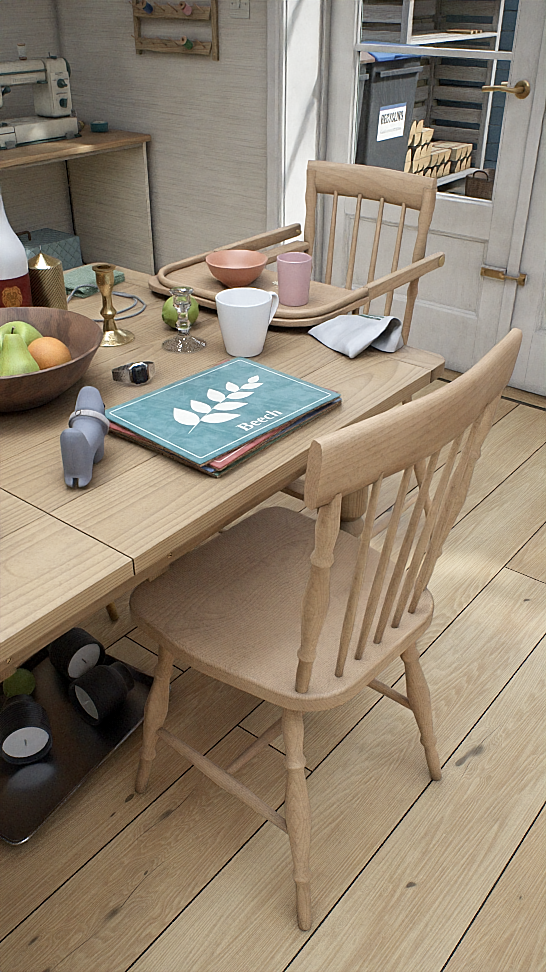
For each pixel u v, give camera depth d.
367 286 1.643
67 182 3.774
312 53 2.975
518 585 2.124
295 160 3.097
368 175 1.894
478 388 1.047
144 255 3.647
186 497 1.063
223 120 3.154
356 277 3.370
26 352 1.232
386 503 2.449
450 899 1.404
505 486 2.533
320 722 1.734
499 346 1.104
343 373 1.393
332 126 3.144
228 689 1.813
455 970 1.304
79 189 3.735
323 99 3.089
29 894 1.409
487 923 1.369
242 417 1.203
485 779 1.613
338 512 0.953
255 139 3.099
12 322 1.324
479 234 2.956
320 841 1.497
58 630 1.011
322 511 0.953
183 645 1.265
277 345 1.497
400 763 1.645
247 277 1.647
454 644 1.937
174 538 1.000
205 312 1.640
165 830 1.515
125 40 3.292
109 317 1.489
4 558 0.952
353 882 1.433
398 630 1.295
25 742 1.618
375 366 1.418
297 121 3.033
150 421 1.191
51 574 0.927
